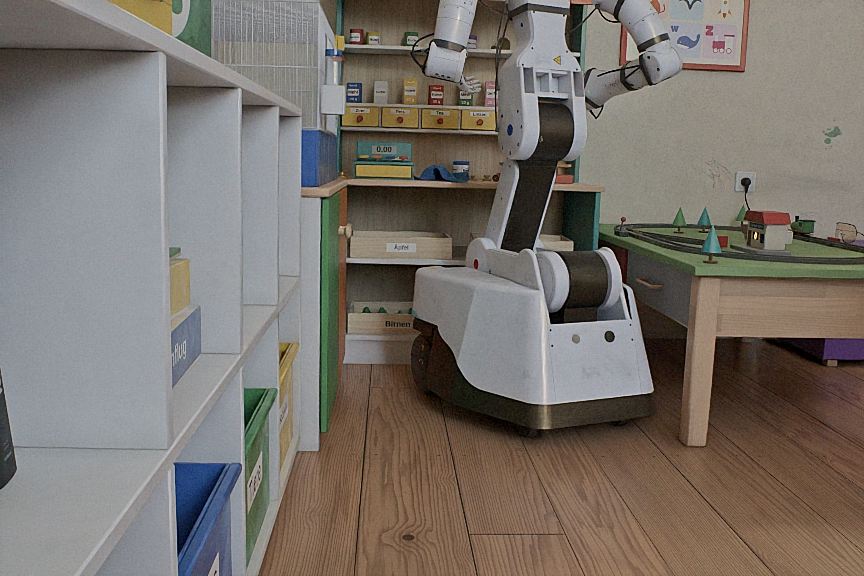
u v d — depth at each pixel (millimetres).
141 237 704
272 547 1455
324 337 1899
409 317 2780
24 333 711
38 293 706
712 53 3161
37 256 701
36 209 695
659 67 2215
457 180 2733
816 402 2455
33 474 669
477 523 1577
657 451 2001
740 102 3211
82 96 683
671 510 1658
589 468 1879
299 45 3089
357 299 3219
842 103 3233
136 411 727
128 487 651
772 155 3251
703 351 1998
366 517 1590
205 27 1165
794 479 1837
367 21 3057
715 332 1995
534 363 1985
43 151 688
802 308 2011
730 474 1860
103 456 715
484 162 3162
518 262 2120
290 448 1790
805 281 2000
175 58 735
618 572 1399
